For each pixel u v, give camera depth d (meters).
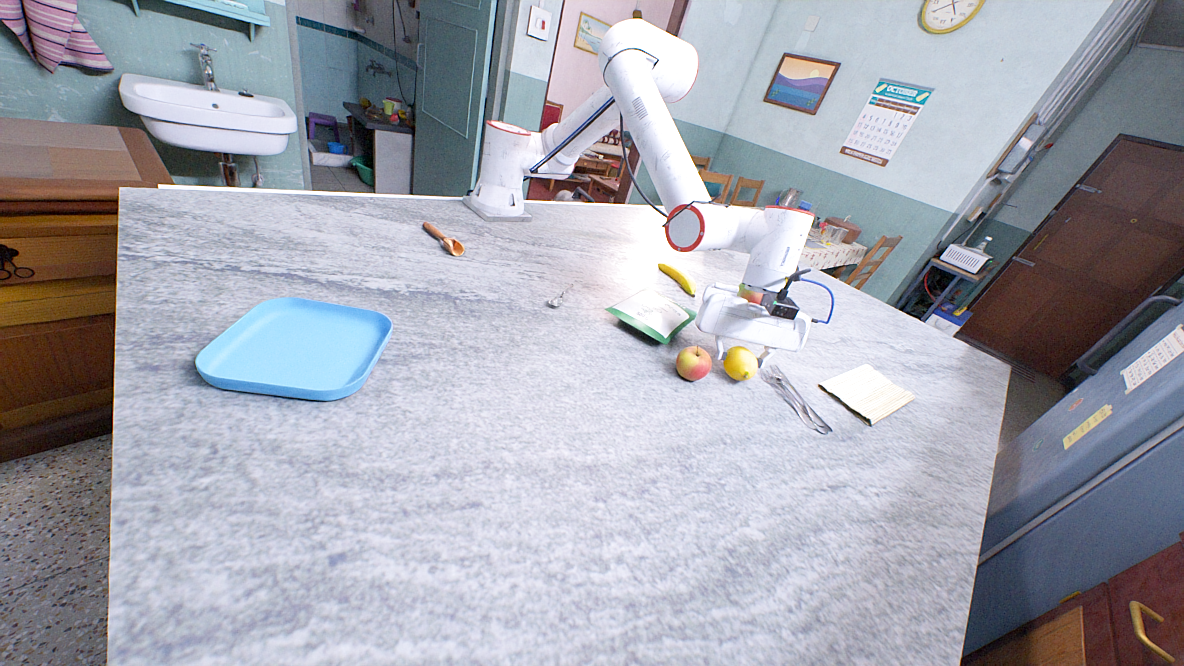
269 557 0.334
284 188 1.891
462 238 0.960
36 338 1.006
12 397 1.035
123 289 0.535
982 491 0.682
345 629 0.309
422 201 1.087
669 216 0.693
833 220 2.836
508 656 0.323
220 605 0.301
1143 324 3.493
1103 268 3.694
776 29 3.179
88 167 0.976
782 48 3.170
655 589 0.398
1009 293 4.168
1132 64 3.407
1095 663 0.731
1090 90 3.288
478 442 0.486
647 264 1.155
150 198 0.736
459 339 0.640
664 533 0.452
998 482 1.159
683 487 0.514
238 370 0.476
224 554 0.327
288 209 0.844
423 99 2.865
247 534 0.343
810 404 0.764
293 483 0.388
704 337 0.875
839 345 1.043
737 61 3.235
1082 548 0.909
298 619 0.307
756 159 3.460
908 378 0.988
